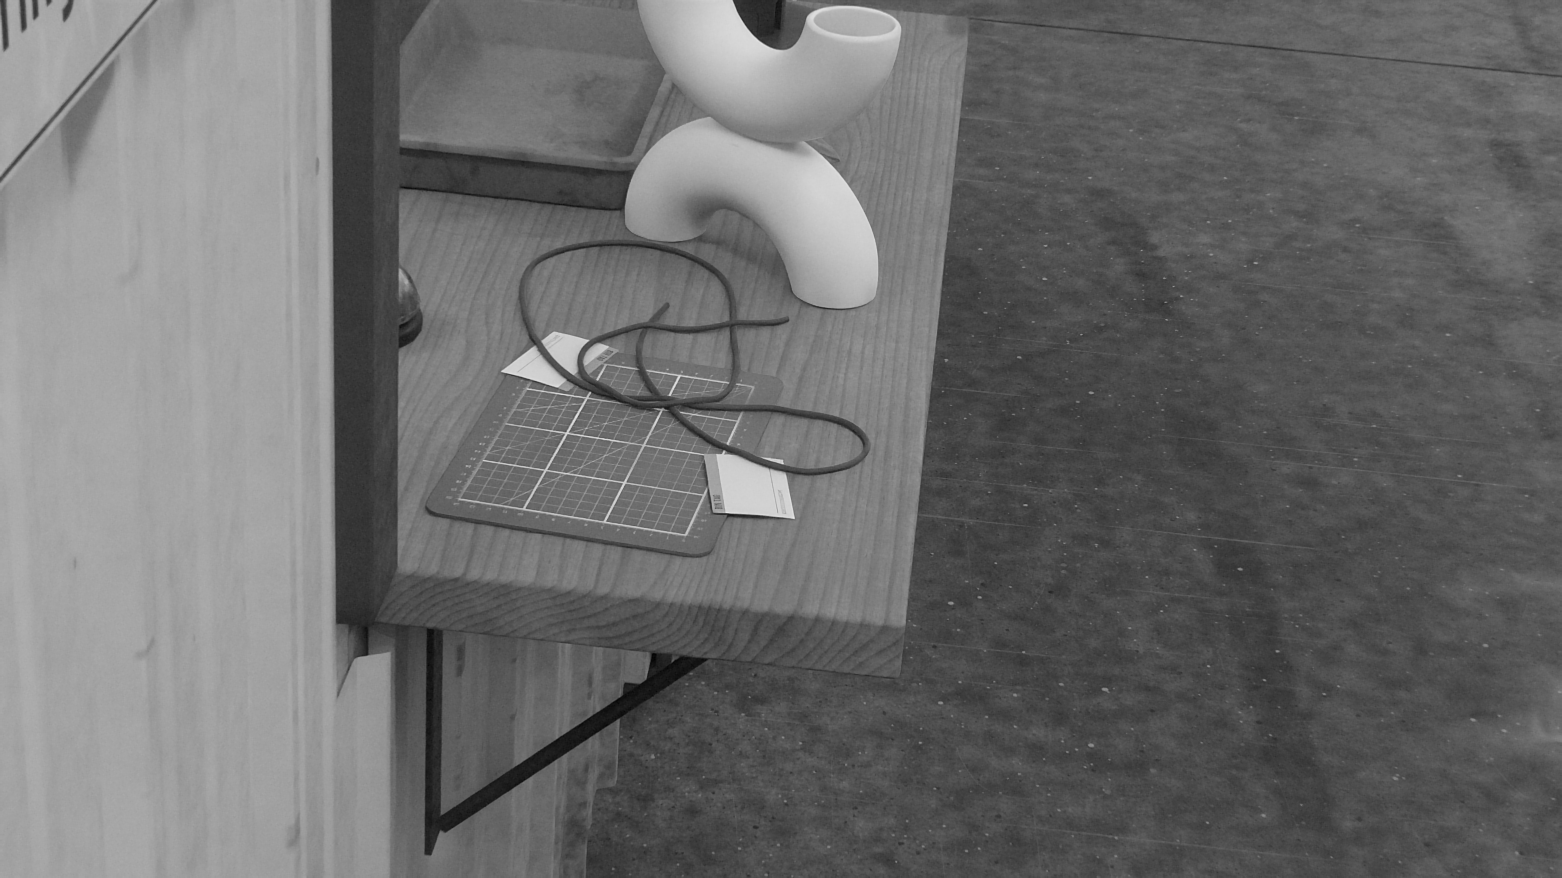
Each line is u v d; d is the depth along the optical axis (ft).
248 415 4.404
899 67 7.923
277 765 4.722
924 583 11.566
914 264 6.781
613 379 6.133
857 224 6.507
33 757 3.498
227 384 4.288
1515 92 17.021
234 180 4.205
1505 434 13.085
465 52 7.758
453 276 6.548
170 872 4.237
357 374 4.970
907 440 6.001
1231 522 12.184
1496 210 15.406
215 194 4.106
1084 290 14.143
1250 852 10.100
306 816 5.126
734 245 6.805
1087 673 11.057
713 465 5.809
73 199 3.423
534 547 5.512
